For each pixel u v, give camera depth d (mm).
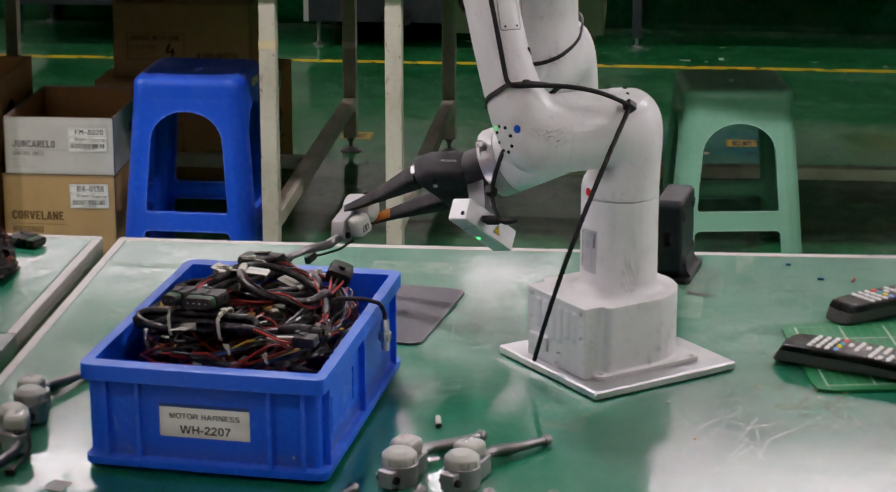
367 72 7810
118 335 2034
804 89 7526
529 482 1953
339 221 2481
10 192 5439
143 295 2505
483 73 2188
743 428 2082
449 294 2504
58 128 5391
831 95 7428
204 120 6182
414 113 7150
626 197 2199
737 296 2502
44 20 8866
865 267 2612
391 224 5220
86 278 2568
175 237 5686
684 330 2381
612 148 2149
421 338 2348
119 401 1967
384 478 1930
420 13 8212
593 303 2198
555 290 2142
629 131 2182
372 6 8223
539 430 2082
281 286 2166
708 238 5678
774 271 2599
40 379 2116
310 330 1980
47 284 2544
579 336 2192
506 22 2168
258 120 5561
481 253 2679
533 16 2329
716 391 2187
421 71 7827
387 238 5229
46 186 5426
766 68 7882
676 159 5356
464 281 2564
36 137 5401
